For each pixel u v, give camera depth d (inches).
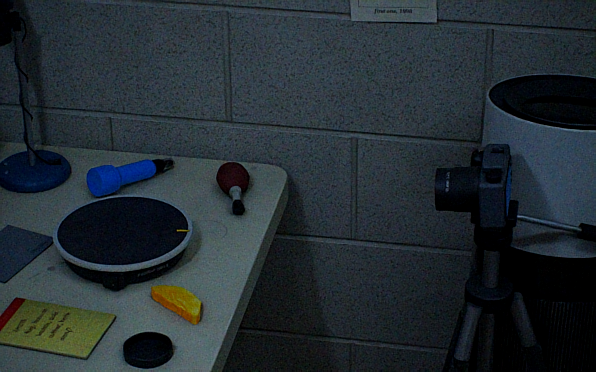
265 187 92.74
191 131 95.92
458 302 98.67
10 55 95.60
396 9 88.75
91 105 96.34
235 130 95.26
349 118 93.27
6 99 97.34
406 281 98.61
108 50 94.06
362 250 98.04
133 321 80.58
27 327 79.80
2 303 82.17
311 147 94.84
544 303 83.21
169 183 93.29
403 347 101.46
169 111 95.47
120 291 83.06
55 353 78.04
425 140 93.18
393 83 91.47
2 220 89.69
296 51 91.62
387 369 102.56
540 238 81.85
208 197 91.76
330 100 92.88
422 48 89.92
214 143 96.05
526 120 80.07
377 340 101.48
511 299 80.89
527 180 81.05
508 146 79.02
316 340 102.47
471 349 81.20
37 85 96.35
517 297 81.21
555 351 84.25
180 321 80.53
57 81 95.92
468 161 93.22
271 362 104.18
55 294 82.87
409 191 95.11
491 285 80.81
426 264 97.65
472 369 88.00
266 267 100.17
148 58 93.81
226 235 87.97
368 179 95.24
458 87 90.78
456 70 90.23
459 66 90.06
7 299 82.50
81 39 94.03
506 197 76.27
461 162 93.35
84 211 87.28
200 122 95.59
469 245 96.30
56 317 80.57
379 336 101.28
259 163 96.17
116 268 82.15
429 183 94.54
